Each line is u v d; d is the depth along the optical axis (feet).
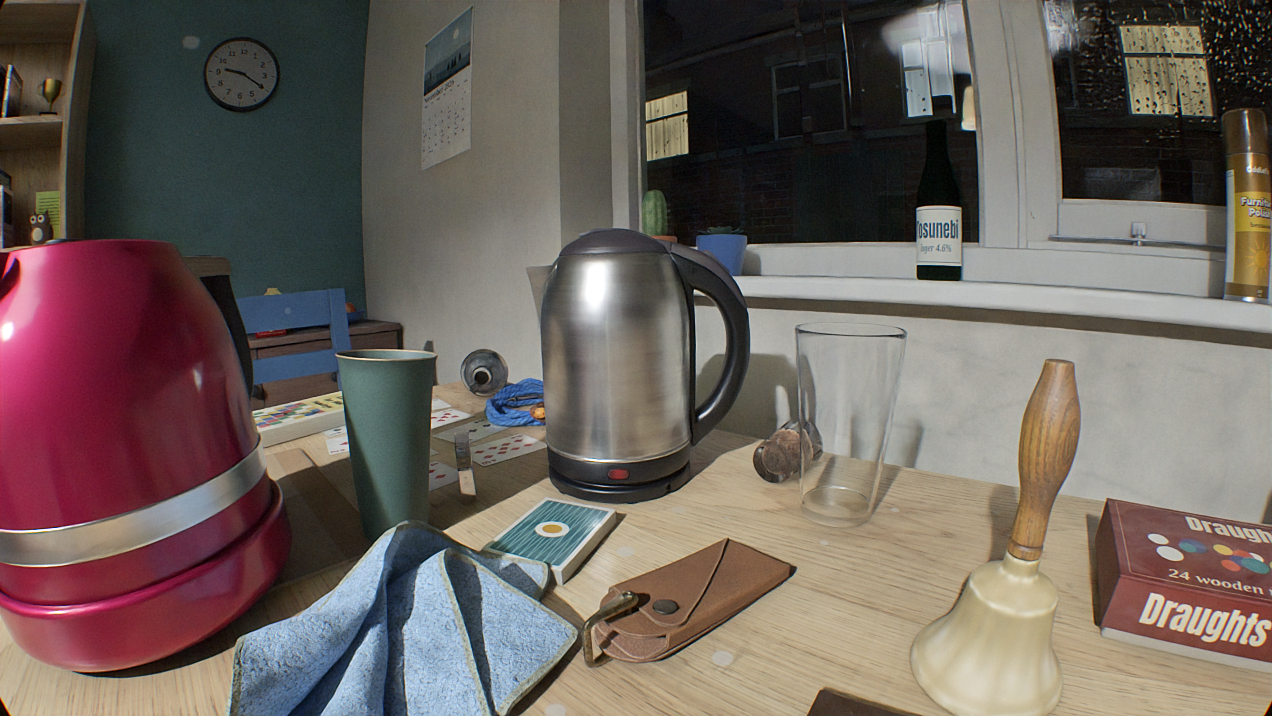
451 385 2.785
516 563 0.944
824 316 2.059
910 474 1.382
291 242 4.970
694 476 1.479
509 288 3.571
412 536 0.839
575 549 1.008
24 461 0.396
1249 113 0.833
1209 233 1.265
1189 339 1.095
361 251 5.679
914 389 1.834
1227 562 0.475
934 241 1.759
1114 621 0.555
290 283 5.022
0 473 0.372
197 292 0.734
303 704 0.531
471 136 3.690
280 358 2.882
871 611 0.794
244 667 0.433
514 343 3.622
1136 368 1.241
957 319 1.683
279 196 4.775
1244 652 0.366
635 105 3.281
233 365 0.804
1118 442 1.302
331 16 4.778
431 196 4.255
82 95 2.609
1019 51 1.685
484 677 0.624
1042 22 1.600
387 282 5.222
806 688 0.632
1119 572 0.562
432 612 0.695
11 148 2.277
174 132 3.703
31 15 1.862
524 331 3.515
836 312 2.019
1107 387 1.321
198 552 0.623
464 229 3.909
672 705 0.622
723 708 0.610
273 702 0.445
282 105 4.592
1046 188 1.751
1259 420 0.916
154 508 0.556
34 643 0.377
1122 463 1.294
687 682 0.668
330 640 0.551
